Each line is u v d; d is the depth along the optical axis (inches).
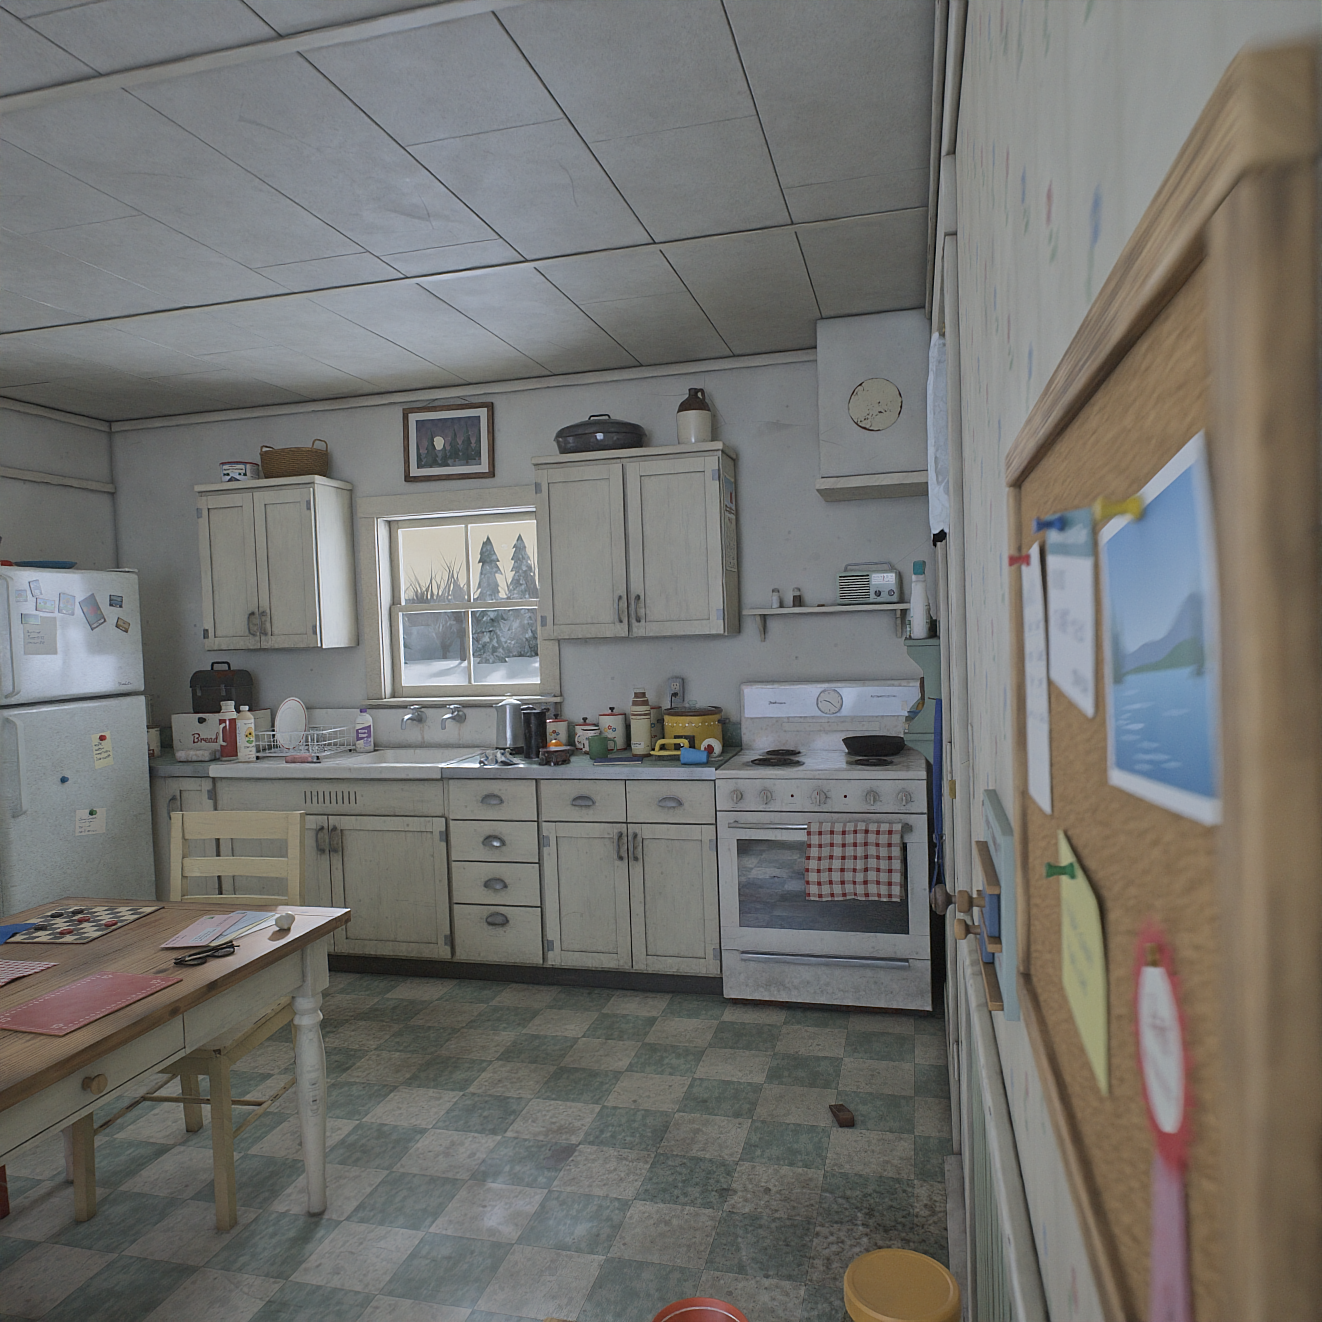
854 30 74.93
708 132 89.78
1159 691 12.15
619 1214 96.56
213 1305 85.48
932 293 131.34
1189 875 11.23
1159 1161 12.89
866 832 136.57
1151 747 12.61
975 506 53.32
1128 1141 15.04
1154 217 10.77
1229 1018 8.89
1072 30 19.45
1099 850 16.87
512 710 168.31
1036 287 25.85
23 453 179.96
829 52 77.73
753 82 81.67
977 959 58.18
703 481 156.62
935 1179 100.59
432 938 160.41
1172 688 11.53
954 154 64.61
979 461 49.28
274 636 177.57
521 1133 112.69
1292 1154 8.28
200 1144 112.81
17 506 178.49
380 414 184.08
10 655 142.65
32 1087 64.40
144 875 168.10
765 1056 130.28
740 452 167.28
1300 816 8.14
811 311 143.42
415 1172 105.36
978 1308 66.30
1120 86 15.30
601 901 152.66
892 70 80.61
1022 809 28.20
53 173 93.26
